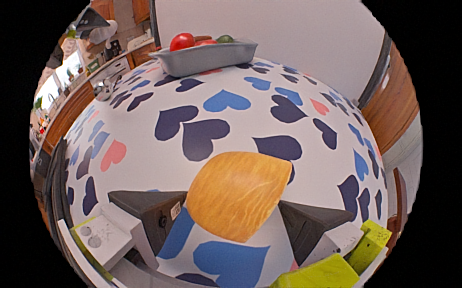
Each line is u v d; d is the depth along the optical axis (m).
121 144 0.128
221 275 0.053
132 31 0.793
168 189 0.099
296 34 0.228
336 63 0.215
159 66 0.352
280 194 0.061
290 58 0.324
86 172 0.092
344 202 0.080
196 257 0.063
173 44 0.210
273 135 0.139
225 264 0.060
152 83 0.243
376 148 0.129
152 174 0.106
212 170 0.074
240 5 0.207
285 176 0.067
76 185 0.071
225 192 0.064
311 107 0.185
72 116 0.422
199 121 0.151
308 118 0.164
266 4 0.170
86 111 0.225
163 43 0.471
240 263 0.061
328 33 0.144
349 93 0.256
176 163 0.115
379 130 0.252
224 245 0.072
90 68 0.502
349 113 0.203
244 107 0.169
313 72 0.312
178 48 0.219
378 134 0.270
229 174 0.068
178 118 0.155
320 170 0.109
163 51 0.258
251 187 0.062
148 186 0.098
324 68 0.268
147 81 0.259
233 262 0.062
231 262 0.062
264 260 0.061
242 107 0.169
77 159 0.101
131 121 0.156
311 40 0.214
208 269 0.056
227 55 0.238
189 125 0.147
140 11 0.429
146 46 0.705
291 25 0.207
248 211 0.059
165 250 0.063
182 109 0.167
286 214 0.065
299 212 0.050
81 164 0.098
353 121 0.182
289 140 0.135
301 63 0.314
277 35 0.271
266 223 0.082
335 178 0.101
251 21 0.261
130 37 0.851
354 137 0.146
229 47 0.217
